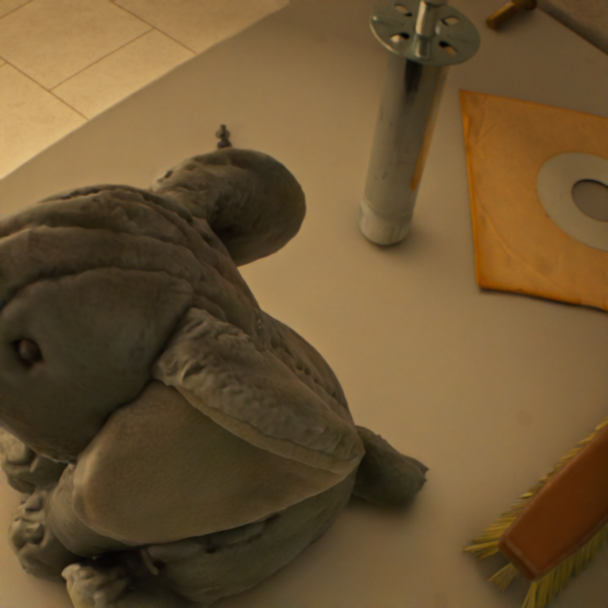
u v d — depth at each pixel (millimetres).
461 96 623
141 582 447
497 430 528
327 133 609
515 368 542
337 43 645
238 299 349
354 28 652
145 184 593
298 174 595
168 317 319
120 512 365
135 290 314
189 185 349
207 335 317
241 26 1986
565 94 630
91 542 436
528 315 556
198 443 346
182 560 437
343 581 498
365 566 500
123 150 605
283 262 569
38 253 310
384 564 501
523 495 513
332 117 615
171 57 1947
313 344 548
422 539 505
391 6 429
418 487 492
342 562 501
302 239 576
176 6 2017
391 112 469
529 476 517
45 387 332
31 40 1982
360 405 534
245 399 314
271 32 649
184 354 317
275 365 325
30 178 598
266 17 656
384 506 512
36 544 476
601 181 595
